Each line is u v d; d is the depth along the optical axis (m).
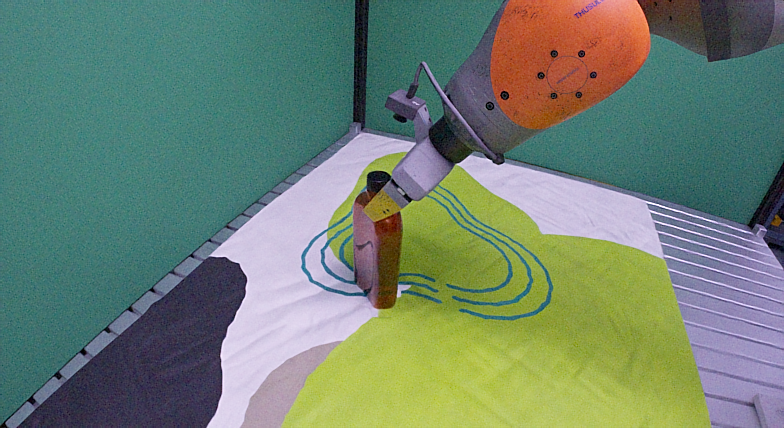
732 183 0.823
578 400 0.446
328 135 1.037
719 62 0.699
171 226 0.586
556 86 0.286
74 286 0.426
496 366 0.493
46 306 0.387
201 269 0.616
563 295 0.613
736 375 0.461
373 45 1.032
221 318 0.532
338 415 0.424
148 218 0.534
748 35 0.215
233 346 0.493
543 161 1.028
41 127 0.338
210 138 0.622
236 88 0.646
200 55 0.542
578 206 0.865
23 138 0.321
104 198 0.449
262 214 0.764
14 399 0.348
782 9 0.188
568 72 0.274
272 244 0.686
